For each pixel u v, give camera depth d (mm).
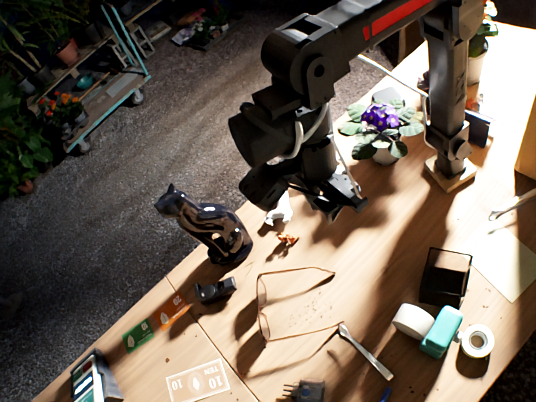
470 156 734
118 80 3185
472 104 797
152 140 2753
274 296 715
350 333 623
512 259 581
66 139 2946
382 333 602
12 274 2507
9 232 2862
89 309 2031
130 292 2003
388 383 547
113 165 2770
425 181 742
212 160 2383
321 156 441
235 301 736
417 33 2028
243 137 384
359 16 347
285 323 675
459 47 456
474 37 729
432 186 729
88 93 3645
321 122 409
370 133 724
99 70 4106
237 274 770
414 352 562
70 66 3215
